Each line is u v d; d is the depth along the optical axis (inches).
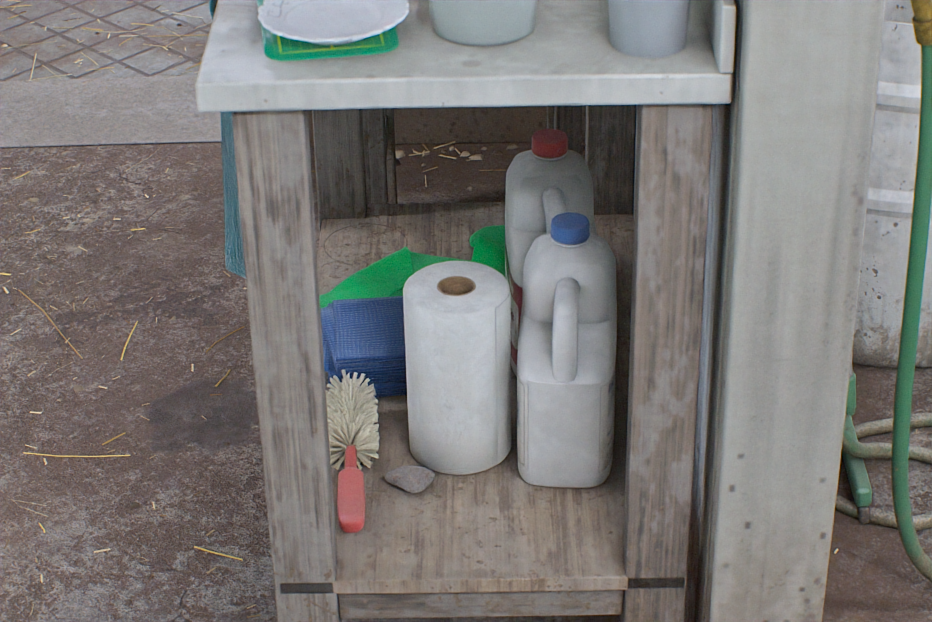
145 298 126.53
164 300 126.27
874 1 69.51
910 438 111.83
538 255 90.53
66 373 119.26
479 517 90.23
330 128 111.05
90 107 150.50
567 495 91.50
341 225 113.57
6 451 112.44
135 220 135.36
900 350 89.64
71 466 111.11
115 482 109.76
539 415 89.81
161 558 103.97
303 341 79.75
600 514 90.23
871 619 98.61
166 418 115.01
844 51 70.60
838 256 75.28
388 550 88.31
